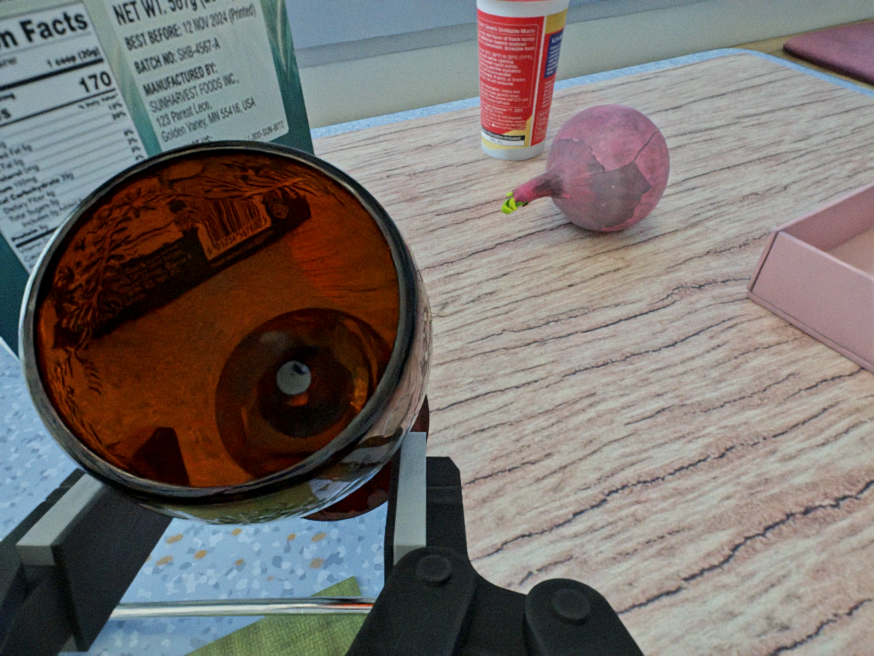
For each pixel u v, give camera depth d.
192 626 0.190
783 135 0.449
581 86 0.539
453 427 0.246
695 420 0.245
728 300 0.304
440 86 1.256
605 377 0.265
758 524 0.210
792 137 0.446
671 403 0.253
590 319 0.295
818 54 1.384
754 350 0.276
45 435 0.250
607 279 0.320
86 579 0.093
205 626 0.190
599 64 1.389
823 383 0.259
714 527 0.209
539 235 0.354
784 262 0.279
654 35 1.401
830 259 0.259
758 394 0.255
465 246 0.348
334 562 0.204
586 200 0.321
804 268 0.271
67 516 0.092
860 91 0.513
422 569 0.079
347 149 0.452
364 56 1.151
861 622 0.185
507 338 0.286
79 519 0.092
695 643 0.181
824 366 0.267
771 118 0.473
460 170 0.421
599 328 0.290
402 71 1.201
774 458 0.230
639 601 0.191
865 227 0.336
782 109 0.486
